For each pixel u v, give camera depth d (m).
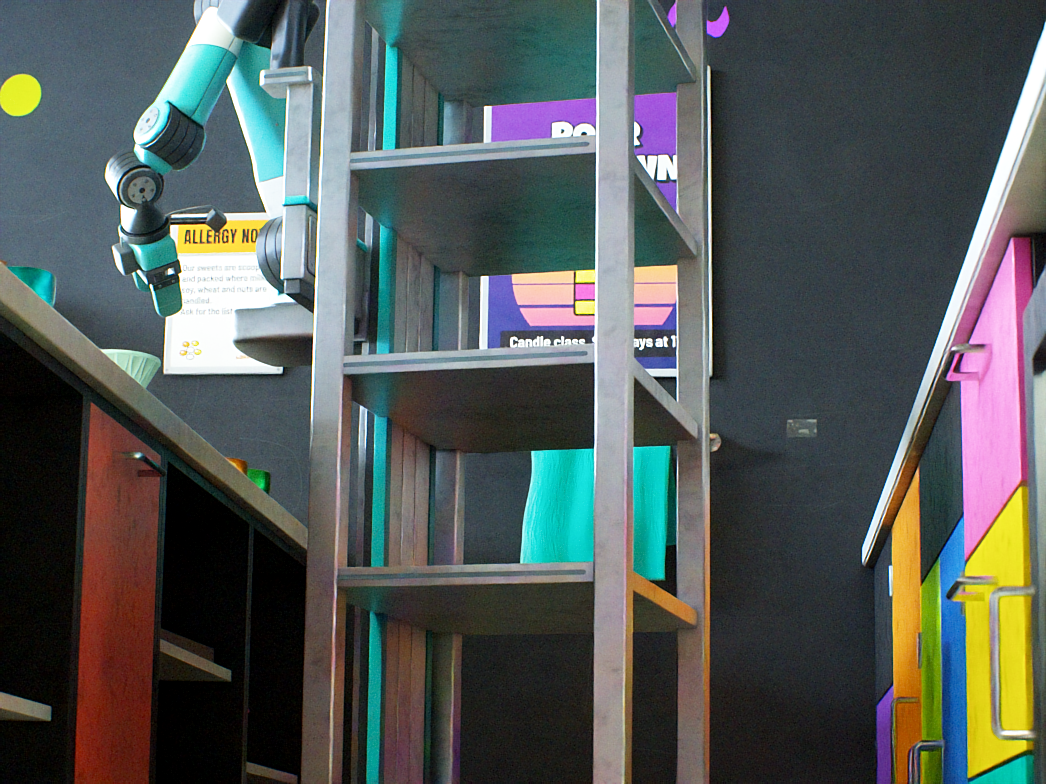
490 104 3.403
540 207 3.018
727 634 4.330
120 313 4.557
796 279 4.459
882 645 4.085
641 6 3.014
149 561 3.138
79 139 4.641
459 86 3.327
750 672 4.312
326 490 2.789
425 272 3.262
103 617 2.901
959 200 4.465
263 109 3.201
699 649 3.132
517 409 3.006
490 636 4.365
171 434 3.185
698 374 3.210
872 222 4.470
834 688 4.293
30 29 4.701
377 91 3.191
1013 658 2.137
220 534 3.793
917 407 3.008
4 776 2.728
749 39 4.567
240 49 3.176
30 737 2.736
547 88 3.331
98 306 4.564
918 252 4.450
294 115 2.960
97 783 2.859
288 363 3.294
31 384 2.759
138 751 3.063
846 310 4.438
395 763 3.041
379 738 2.976
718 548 4.364
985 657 2.381
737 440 4.404
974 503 2.497
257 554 4.139
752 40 4.566
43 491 2.797
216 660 3.751
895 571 3.747
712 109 4.543
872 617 4.314
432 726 3.205
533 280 4.486
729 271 4.473
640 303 4.459
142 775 3.081
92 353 2.787
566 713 4.324
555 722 4.322
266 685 4.342
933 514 3.027
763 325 4.446
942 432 2.892
